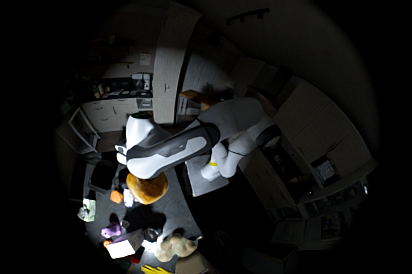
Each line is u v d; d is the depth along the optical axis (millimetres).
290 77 1076
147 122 178
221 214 1024
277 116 1265
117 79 715
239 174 1816
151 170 128
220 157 460
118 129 1074
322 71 365
